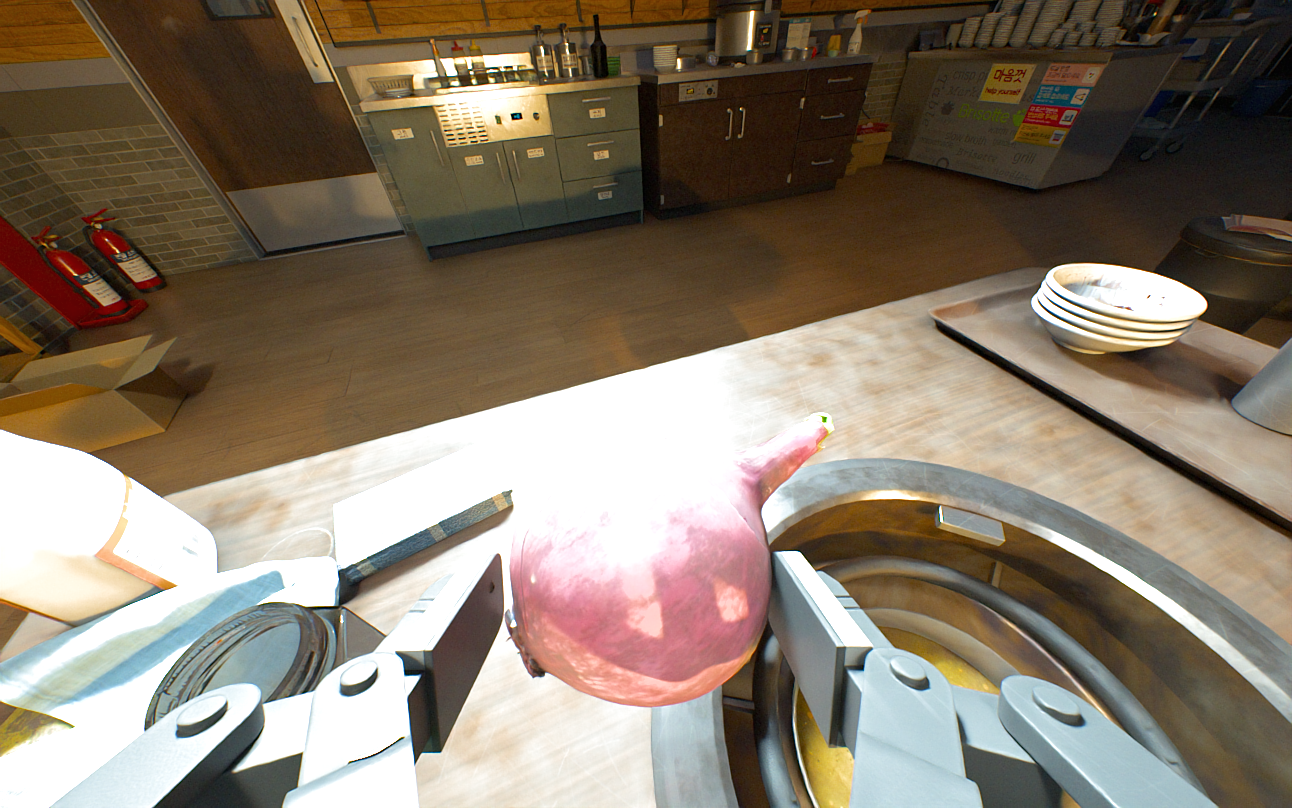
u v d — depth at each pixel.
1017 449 0.369
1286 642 0.248
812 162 3.042
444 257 2.676
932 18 3.379
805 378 0.459
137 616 0.250
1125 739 0.055
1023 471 0.351
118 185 2.388
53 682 0.224
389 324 2.057
